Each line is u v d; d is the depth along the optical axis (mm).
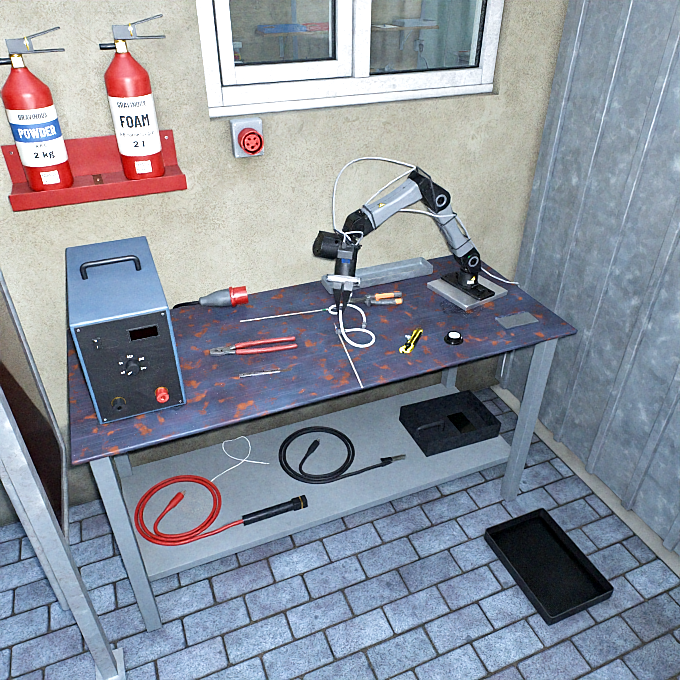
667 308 1791
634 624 1808
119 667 1690
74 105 1508
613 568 1974
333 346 1678
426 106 1894
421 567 1975
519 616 1830
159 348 1330
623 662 1713
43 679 1677
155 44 1506
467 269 1879
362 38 1740
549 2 1868
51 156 1443
